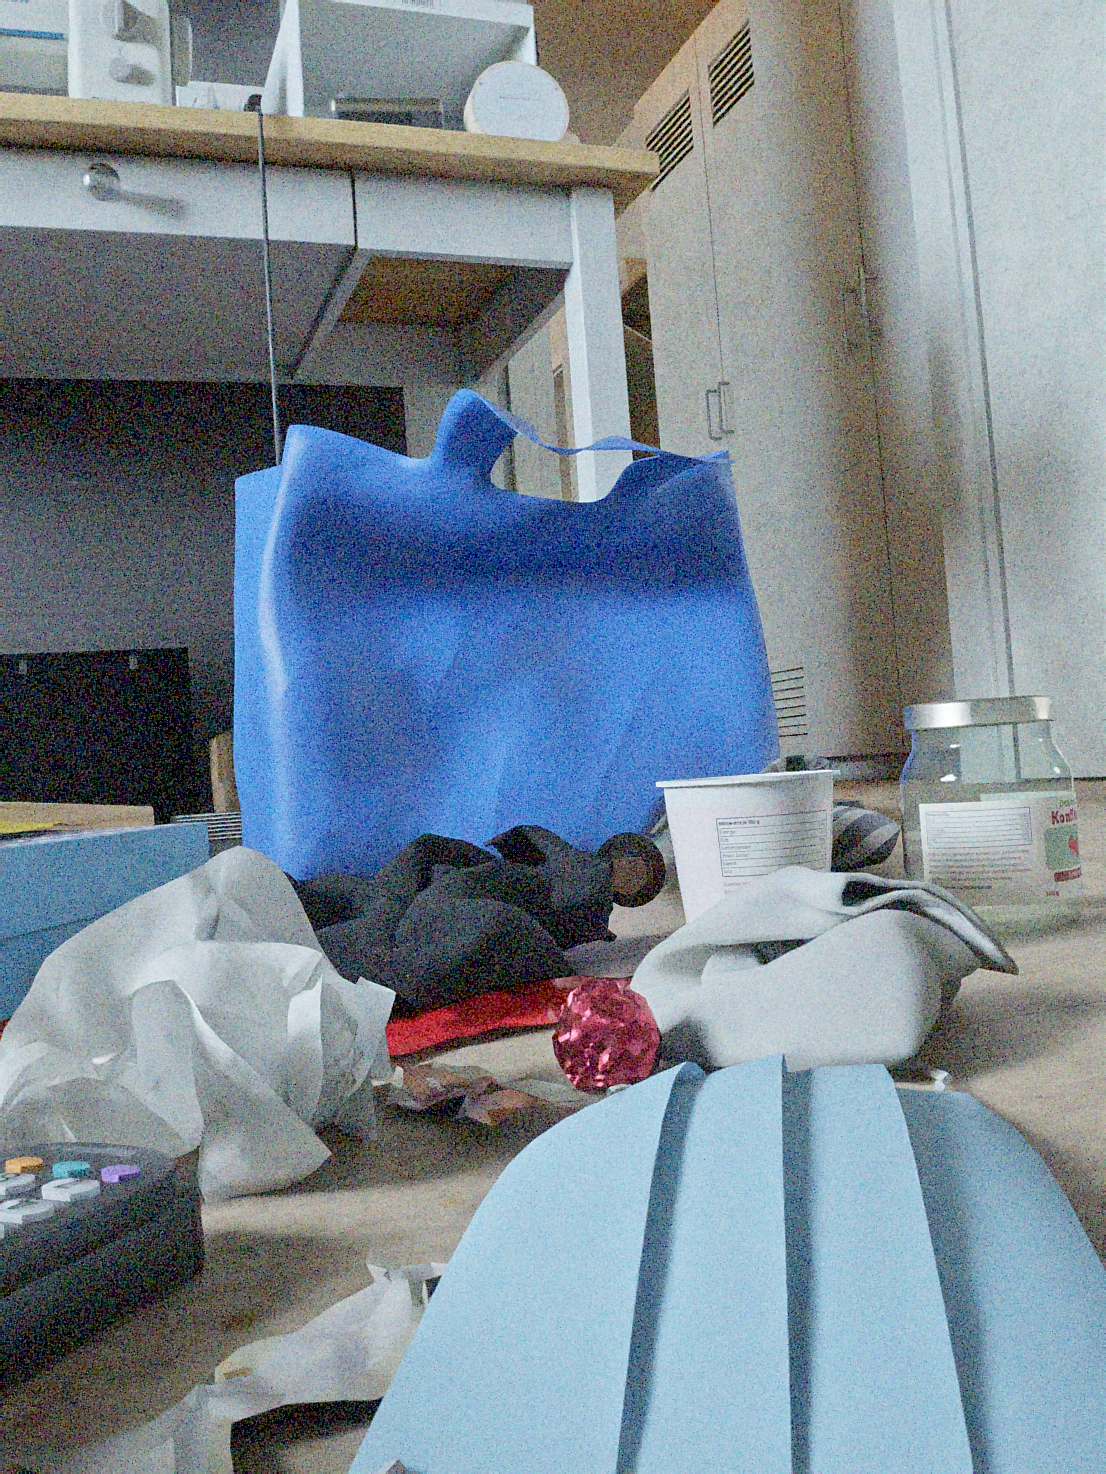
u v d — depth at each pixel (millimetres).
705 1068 324
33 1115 248
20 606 1698
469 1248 174
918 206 2354
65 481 1724
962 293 2250
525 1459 127
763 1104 186
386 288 1661
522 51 1628
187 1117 249
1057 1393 129
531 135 1381
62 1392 168
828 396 3038
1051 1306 143
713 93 3657
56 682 1680
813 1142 177
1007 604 2217
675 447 4025
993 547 2225
